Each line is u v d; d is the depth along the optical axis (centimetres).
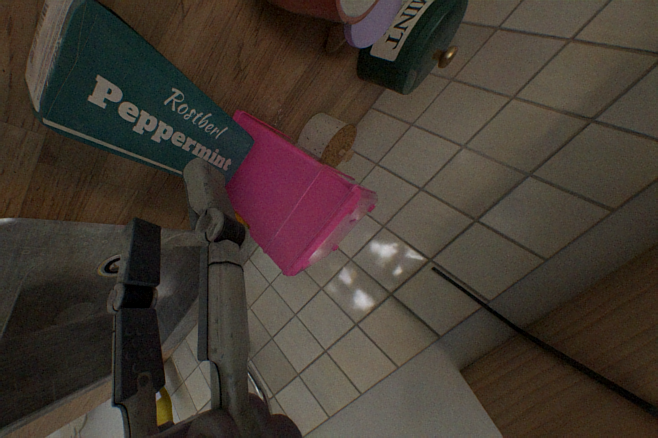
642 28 29.2
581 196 30.7
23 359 43.8
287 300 53.2
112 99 10.5
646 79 28.7
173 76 11.6
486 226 35.6
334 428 45.5
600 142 30.2
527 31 35.3
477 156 37.0
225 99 22.7
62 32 8.4
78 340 52.1
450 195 38.4
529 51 34.9
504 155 35.3
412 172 41.8
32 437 46.2
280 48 23.0
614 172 29.3
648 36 28.9
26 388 41.2
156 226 11.0
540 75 33.9
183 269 58.6
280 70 24.9
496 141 35.9
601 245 29.8
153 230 10.7
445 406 36.6
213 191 7.4
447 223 38.2
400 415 39.8
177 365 72.6
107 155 18.8
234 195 25.0
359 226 46.1
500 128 35.8
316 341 48.5
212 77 20.3
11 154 14.8
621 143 29.2
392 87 32.5
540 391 24.5
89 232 22.2
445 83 40.5
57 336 50.0
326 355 46.9
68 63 8.8
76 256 42.2
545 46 34.0
